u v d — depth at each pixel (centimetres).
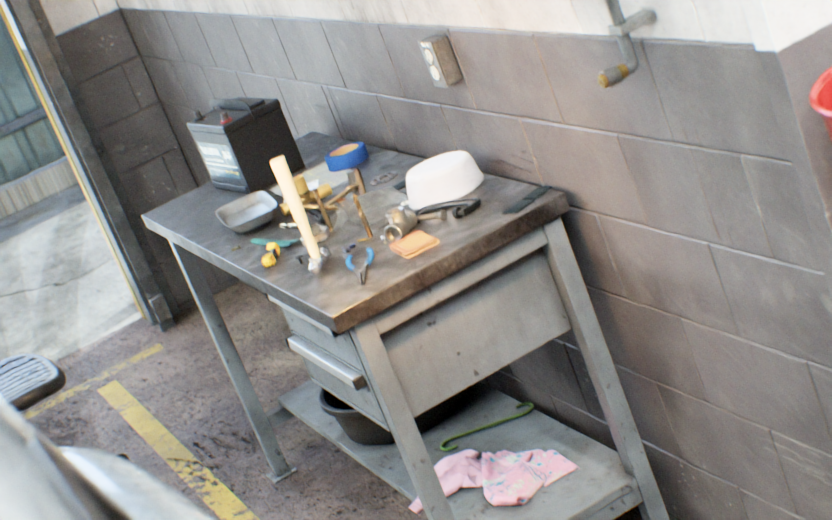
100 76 622.7
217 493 472.9
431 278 315.8
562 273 330.1
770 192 261.0
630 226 312.6
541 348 386.6
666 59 270.8
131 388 587.6
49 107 626.1
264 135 416.8
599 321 347.7
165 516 186.9
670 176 288.6
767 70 243.1
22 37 607.4
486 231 320.6
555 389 391.1
